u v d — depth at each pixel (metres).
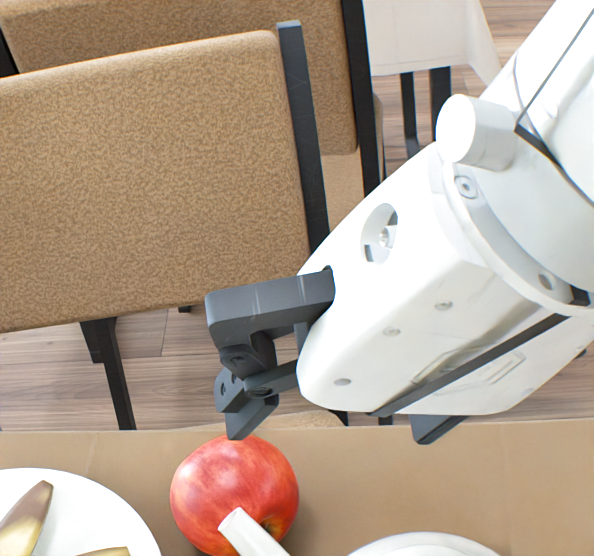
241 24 0.900
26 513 0.539
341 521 0.516
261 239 0.848
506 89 0.235
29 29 0.949
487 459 0.519
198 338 1.751
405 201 0.270
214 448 0.496
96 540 0.532
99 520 0.538
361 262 0.288
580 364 1.482
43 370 1.787
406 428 0.551
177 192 0.828
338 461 0.547
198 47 0.757
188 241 0.855
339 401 0.326
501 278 0.253
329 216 1.182
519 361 0.307
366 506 0.519
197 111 0.783
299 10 0.872
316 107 0.971
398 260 0.270
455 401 0.333
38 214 0.851
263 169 0.809
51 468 0.596
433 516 0.503
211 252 0.860
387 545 0.412
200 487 0.483
